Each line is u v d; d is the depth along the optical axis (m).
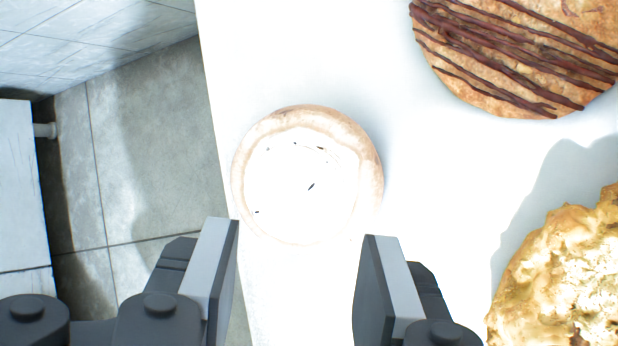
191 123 1.178
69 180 1.363
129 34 1.094
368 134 0.216
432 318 0.097
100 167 1.308
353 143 0.193
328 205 0.185
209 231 0.122
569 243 0.155
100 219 1.311
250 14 0.240
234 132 0.244
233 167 0.202
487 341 0.176
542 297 0.160
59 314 0.085
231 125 0.245
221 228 0.124
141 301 0.092
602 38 0.166
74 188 1.354
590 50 0.167
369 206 0.197
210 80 0.251
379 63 0.213
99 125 1.309
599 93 0.172
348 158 0.192
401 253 0.123
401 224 0.210
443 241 0.203
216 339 0.100
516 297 0.169
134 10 0.984
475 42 0.182
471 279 0.198
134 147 1.255
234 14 0.244
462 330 0.095
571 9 0.169
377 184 0.198
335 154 0.194
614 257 0.149
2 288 1.131
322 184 0.185
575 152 0.181
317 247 0.202
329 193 0.185
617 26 0.164
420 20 0.196
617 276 0.147
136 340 0.082
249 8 0.240
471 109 0.197
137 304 0.091
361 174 0.193
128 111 1.263
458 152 0.200
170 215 1.208
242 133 0.242
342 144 0.192
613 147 0.175
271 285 0.237
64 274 1.380
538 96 0.177
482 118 0.196
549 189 0.185
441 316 0.109
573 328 0.153
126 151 1.267
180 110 1.191
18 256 1.178
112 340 0.081
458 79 0.190
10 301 0.086
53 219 1.395
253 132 0.200
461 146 0.199
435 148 0.204
